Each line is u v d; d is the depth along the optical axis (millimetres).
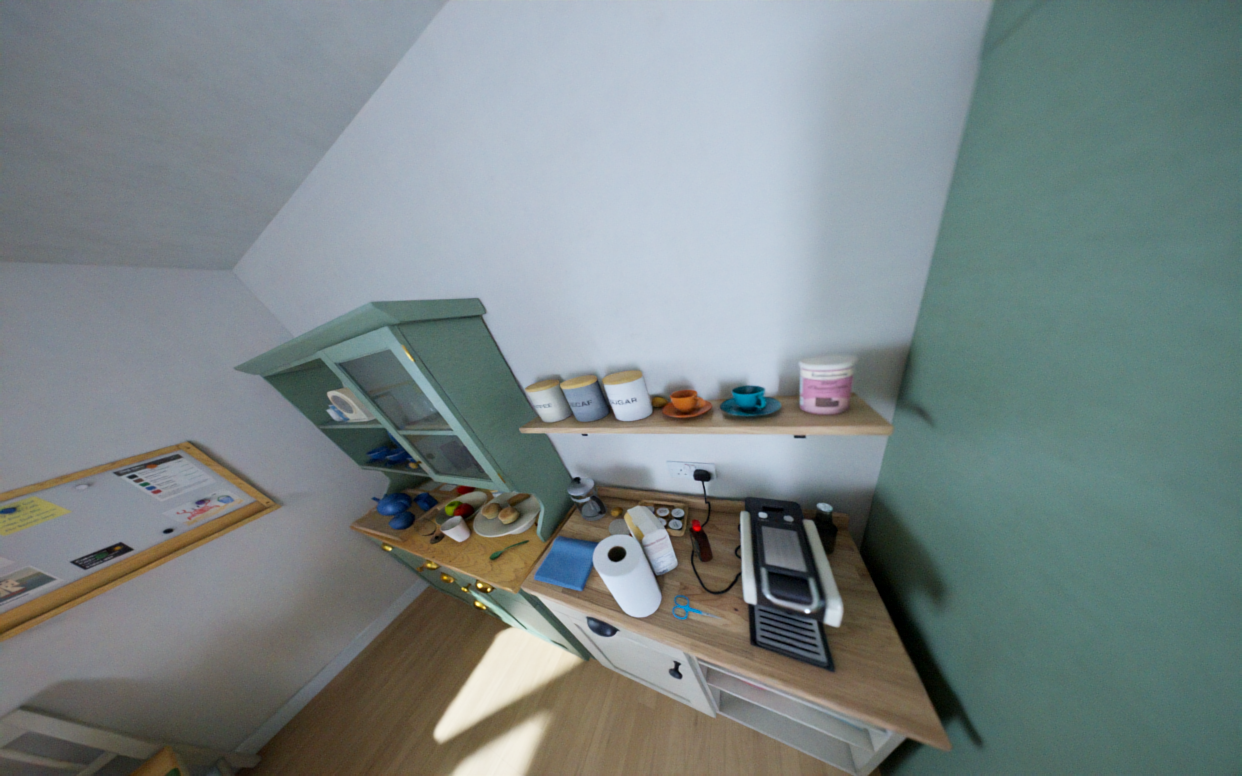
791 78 350
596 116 440
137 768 834
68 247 784
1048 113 235
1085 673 245
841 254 429
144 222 752
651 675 882
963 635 391
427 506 1216
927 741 382
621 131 440
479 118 501
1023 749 312
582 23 388
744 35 344
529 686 1107
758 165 406
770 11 328
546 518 941
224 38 410
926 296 404
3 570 750
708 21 348
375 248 777
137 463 926
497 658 1230
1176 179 171
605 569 542
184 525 994
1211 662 175
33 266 816
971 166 312
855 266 432
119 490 896
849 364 418
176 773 797
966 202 322
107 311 906
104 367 895
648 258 534
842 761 742
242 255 1039
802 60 339
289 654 1194
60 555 813
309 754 1051
